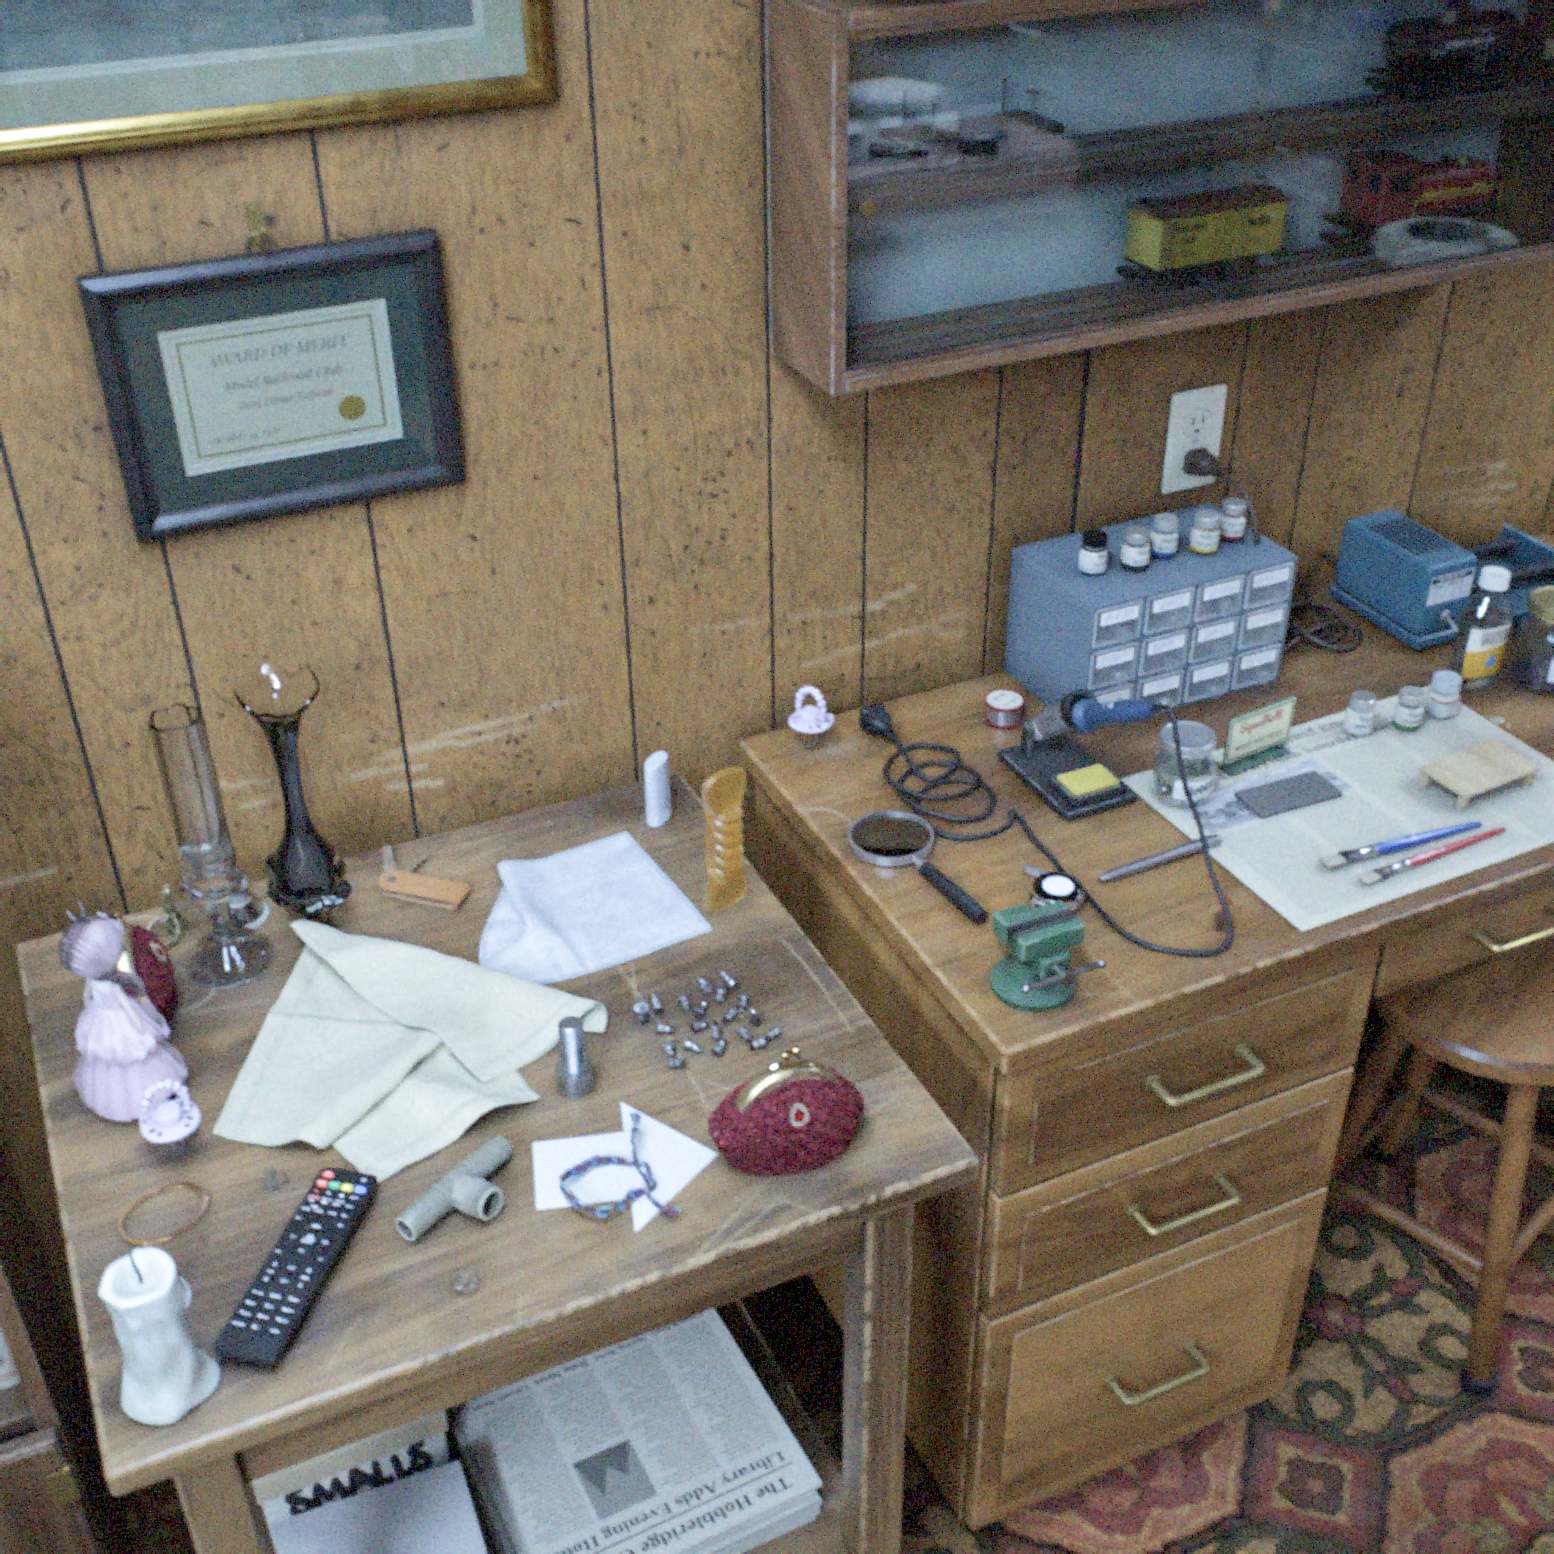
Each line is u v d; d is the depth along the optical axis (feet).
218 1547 4.103
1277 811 5.564
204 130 4.360
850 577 5.946
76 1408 5.577
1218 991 4.952
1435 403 6.711
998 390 5.829
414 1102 4.571
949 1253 5.491
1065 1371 5.672
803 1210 4.277
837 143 4.686
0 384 4.506
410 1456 5.532
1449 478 6.947
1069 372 5.913
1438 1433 6.585
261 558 5.031
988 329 5.387
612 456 5.344
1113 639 5.851
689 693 5.900
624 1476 5.504
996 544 6.143
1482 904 5.295
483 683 5.544
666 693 5.860
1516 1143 6.321
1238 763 5.799
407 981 4.983
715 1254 4.172
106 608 4.911
